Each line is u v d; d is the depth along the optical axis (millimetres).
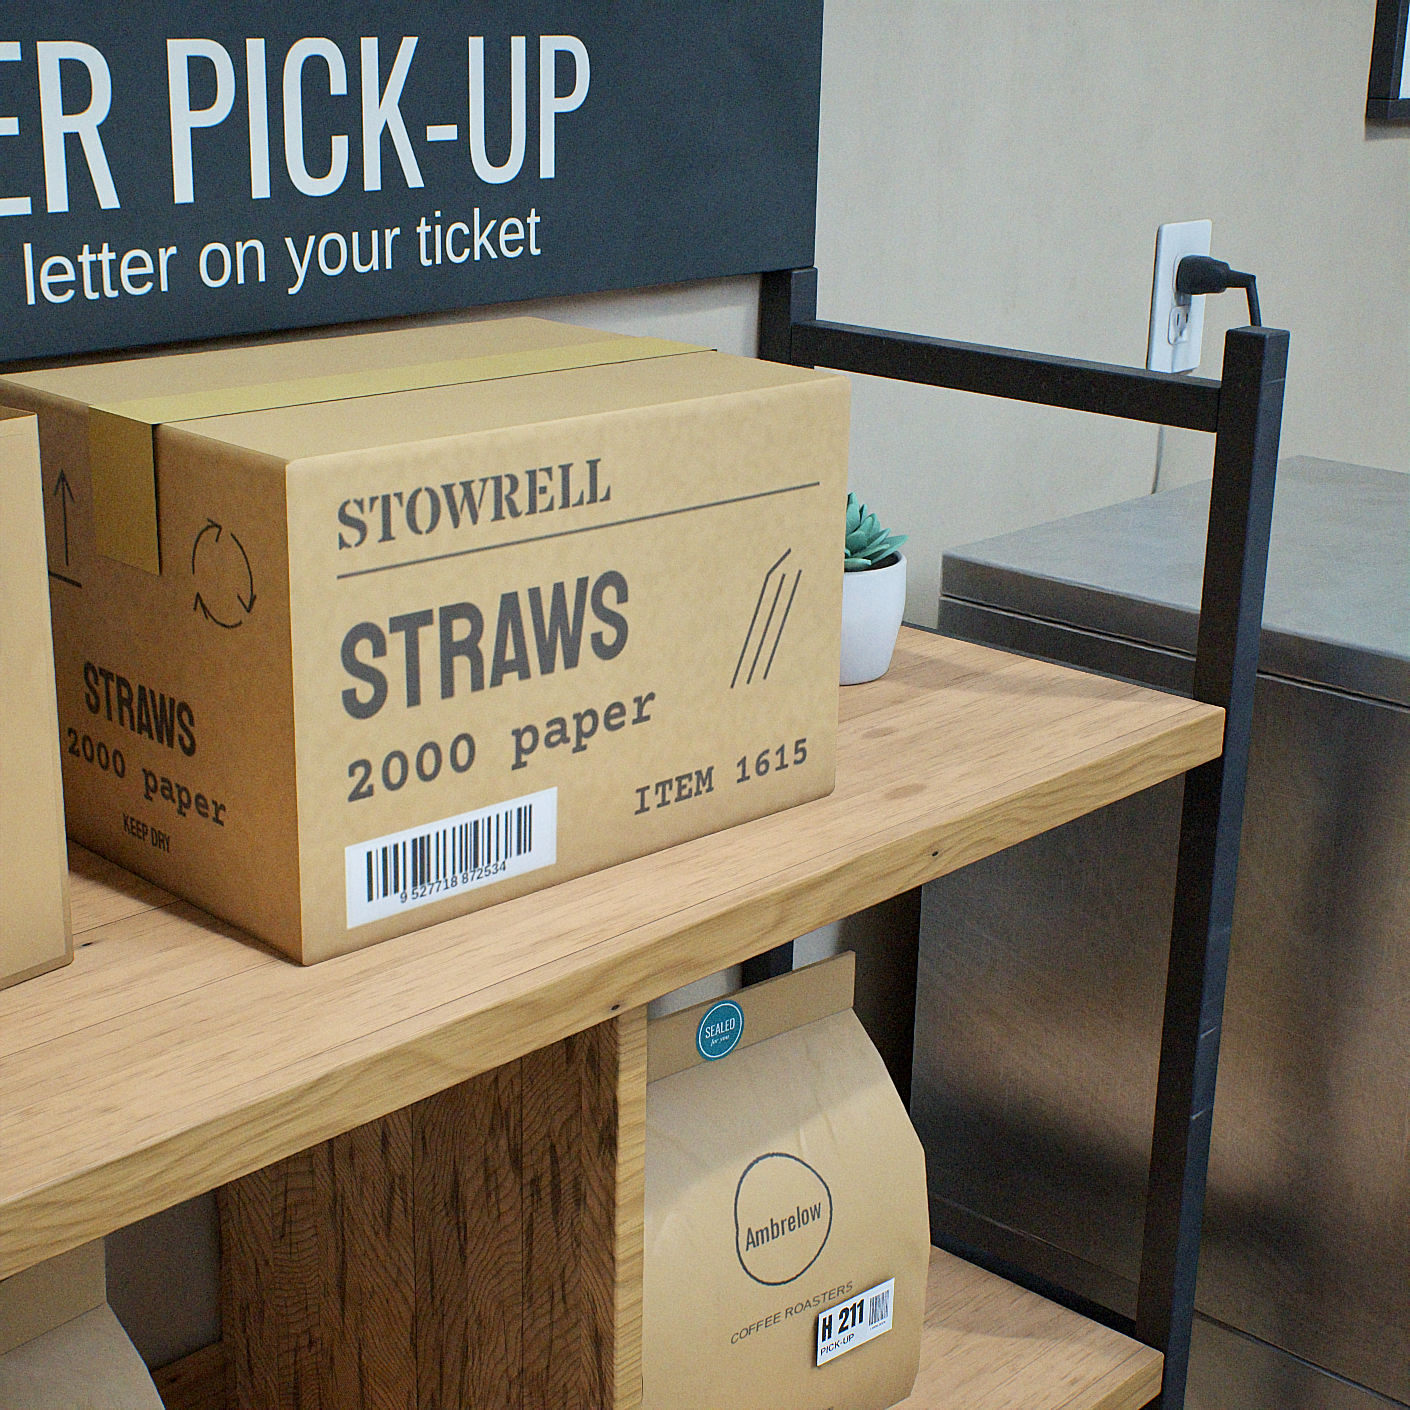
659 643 987
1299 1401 1431
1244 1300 1444
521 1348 1069
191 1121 778
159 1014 856
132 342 1064
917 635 1363
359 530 864
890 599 1252
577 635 953
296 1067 818
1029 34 1549
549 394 975
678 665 999
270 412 923
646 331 1344
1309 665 1317
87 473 941
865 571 1240
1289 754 1339
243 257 1098
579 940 929
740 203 1343
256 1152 800
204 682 906
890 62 1450
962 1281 1435
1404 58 1900
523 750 947
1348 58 1868
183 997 870
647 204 1288
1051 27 1565
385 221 1155
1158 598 1380
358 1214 1138
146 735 947
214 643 895
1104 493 1746
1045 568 1441
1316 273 1909
